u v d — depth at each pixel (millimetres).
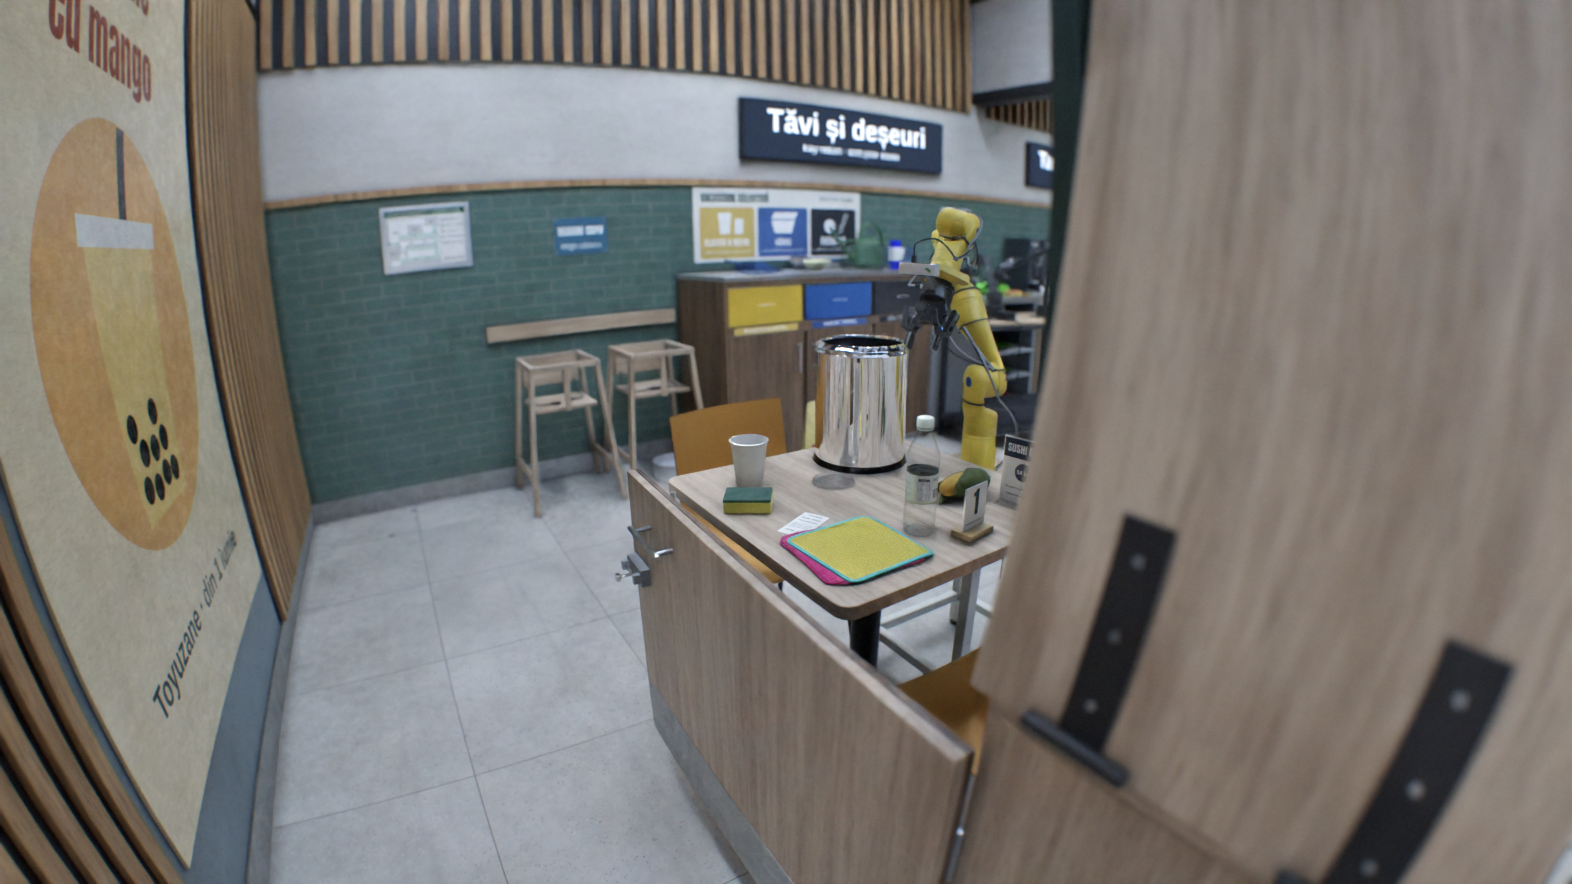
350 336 2965
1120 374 439
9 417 596
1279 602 337
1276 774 326
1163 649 405
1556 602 197
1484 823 211
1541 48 179
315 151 2644
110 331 959
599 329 3633
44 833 473
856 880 803
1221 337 373
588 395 3577
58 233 750
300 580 2441
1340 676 300
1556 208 191
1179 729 389
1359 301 294
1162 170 399
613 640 2185
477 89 2964
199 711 1079
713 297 3459
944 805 613
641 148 3501
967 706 1180
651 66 3384
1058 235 501
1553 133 185
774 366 3615
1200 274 382
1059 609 482
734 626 1025
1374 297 286
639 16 3241
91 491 821
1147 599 416
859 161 4207
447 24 2757
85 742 618
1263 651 344
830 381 1552
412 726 1712
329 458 3046
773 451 2088
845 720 765
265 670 1663
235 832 1068
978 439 1721
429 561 2720
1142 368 424
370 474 3180
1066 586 477
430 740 1664
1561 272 193
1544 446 207
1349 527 302
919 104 4403
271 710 1589
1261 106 332
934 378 4286
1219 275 371
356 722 1702
